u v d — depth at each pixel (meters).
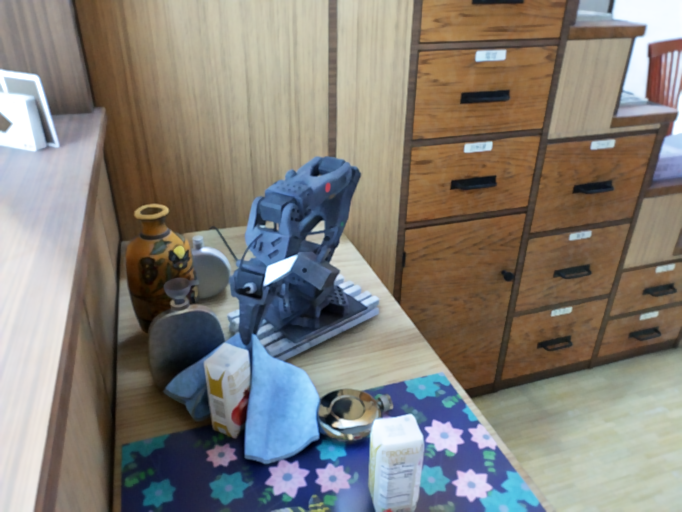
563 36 1.263
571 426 1.659
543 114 1.344
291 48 1.082
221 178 1.158
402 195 1.321
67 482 0.421
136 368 0.758
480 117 1.291
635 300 1.794
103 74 0.997
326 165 0.730
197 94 1.065
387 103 1.200
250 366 0.685
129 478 0.597
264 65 1.080
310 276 0.581
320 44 1.096
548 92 1.320
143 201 1.127
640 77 3.472
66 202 0.547
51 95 0.824
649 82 2.442
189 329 0.690
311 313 0.756
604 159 1.474
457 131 1.289
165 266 0.735
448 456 0.629
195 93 1.063
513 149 1.363
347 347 0.804
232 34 1.036
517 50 1.242
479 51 1.213
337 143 1.206
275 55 1.078
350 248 1.076
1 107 0.675
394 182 1.297
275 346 0.755
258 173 1.179
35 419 0.293
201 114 1.085
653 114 1.457
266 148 1.159
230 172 1.158
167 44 1.008
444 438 0.652
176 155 1.106
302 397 0.679
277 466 0.614
